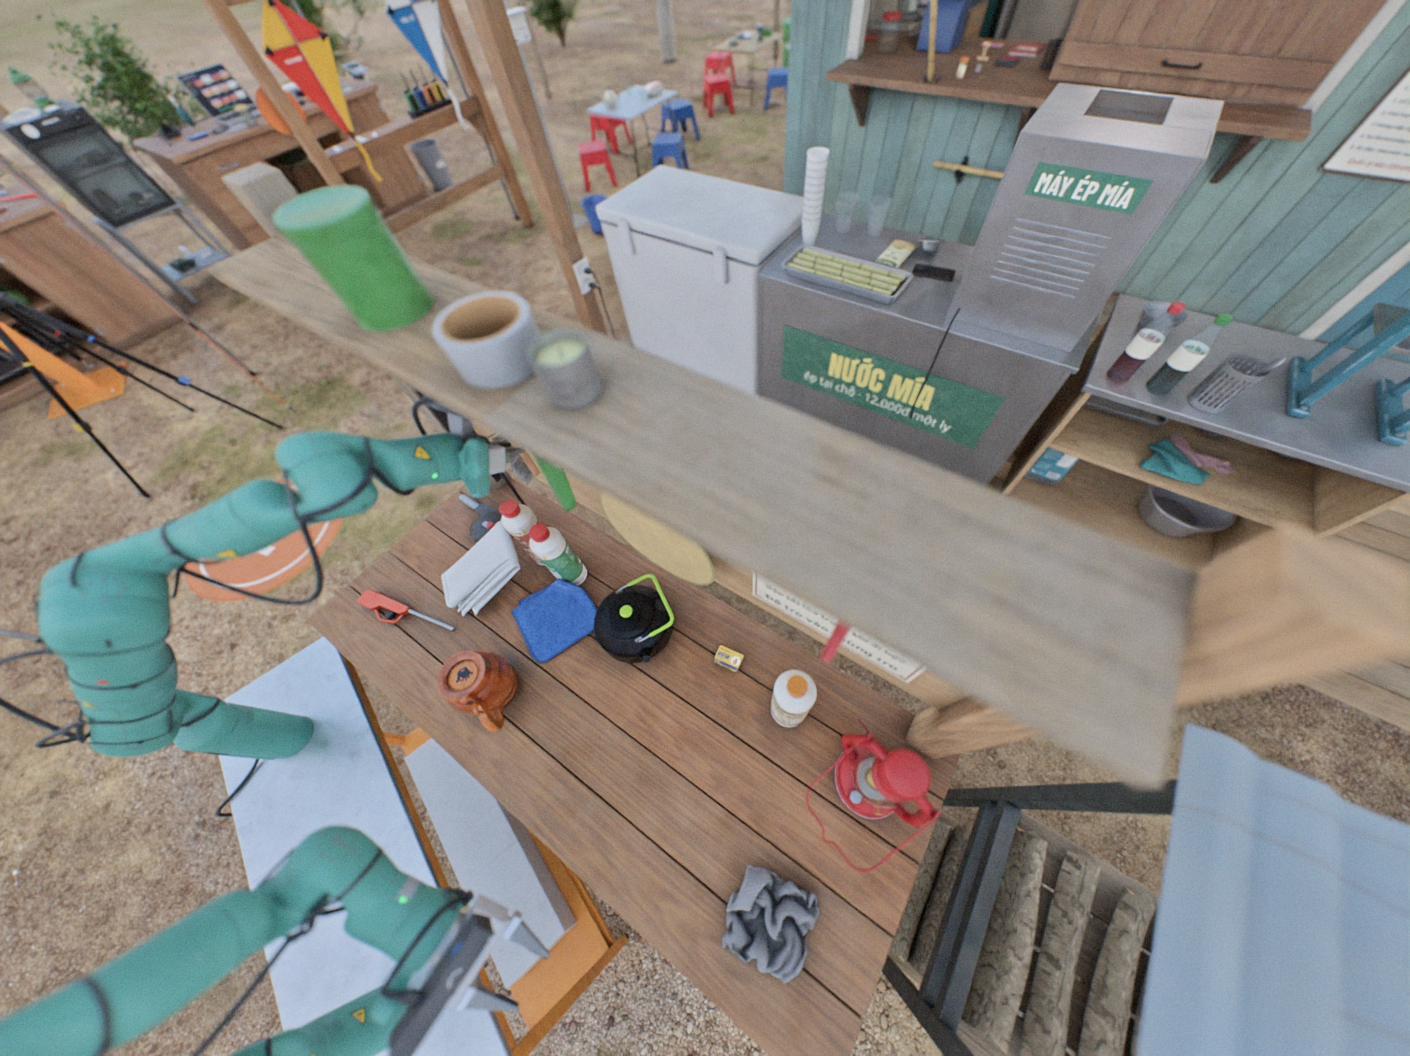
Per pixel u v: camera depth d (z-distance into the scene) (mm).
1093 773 1563
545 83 5506
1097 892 891
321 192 485
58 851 1603
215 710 832
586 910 1322
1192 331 1537
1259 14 1960
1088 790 696
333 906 842
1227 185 2373
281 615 2047
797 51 2932
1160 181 1073
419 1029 464
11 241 2664
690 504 385
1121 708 285
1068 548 345
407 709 970
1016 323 1472
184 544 503
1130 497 1945
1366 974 403
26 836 1633
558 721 942
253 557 2216
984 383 1612
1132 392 1403
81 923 1490
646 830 833
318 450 500
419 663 1023
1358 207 2202
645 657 916
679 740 910
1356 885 435
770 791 855
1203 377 1421
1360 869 441
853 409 2039
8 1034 321
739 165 4301
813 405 2158
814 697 760
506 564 992
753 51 4703
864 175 3242
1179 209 2528
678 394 458
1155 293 2851
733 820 835
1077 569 336
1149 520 1855
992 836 887
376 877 526
